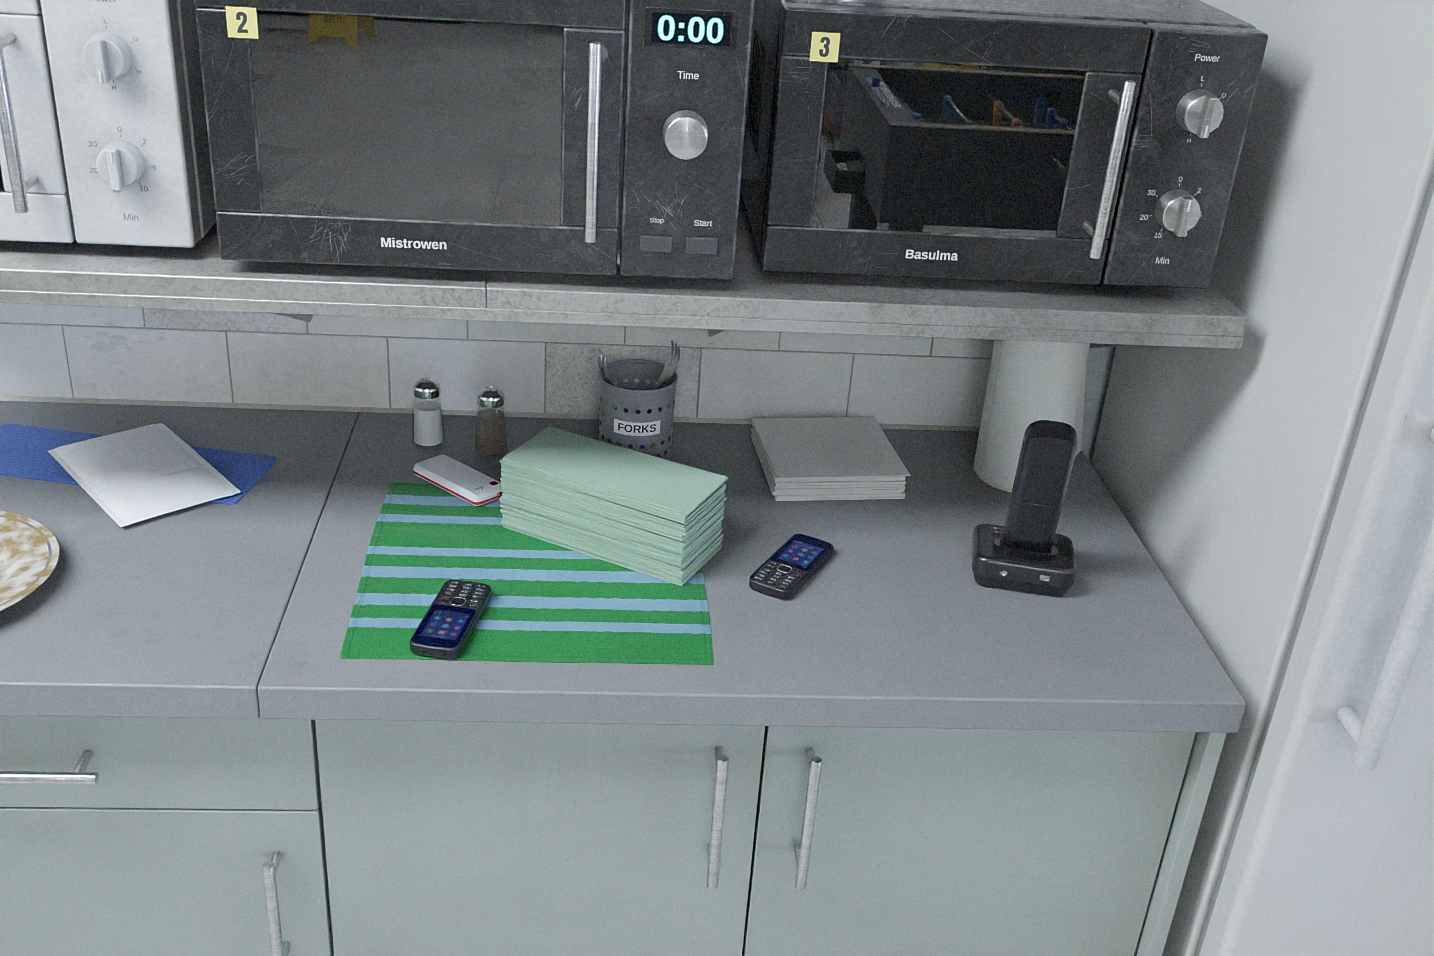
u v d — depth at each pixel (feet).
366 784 4.706
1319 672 4.394
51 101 4.247
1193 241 4.658
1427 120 3.861
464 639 4.562
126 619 4.617
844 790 4.837
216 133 4.214
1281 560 4.605
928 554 5.317
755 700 4.475
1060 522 5.605
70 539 5.030
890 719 4.541
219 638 4.556
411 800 4.749
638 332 6.014
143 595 4.746
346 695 4.375
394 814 4.772
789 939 5.149
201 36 4.083
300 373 6.011
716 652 4.662
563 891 4.977
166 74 4.222
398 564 5.015
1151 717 4.599
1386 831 4.716
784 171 4.469
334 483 5.516
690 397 6.170
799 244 4.584
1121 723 4.604
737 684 4.511
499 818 4.807
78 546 4.992
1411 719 4.497
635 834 4.875
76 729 4.535
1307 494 4.450
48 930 4.923
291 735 4.595
